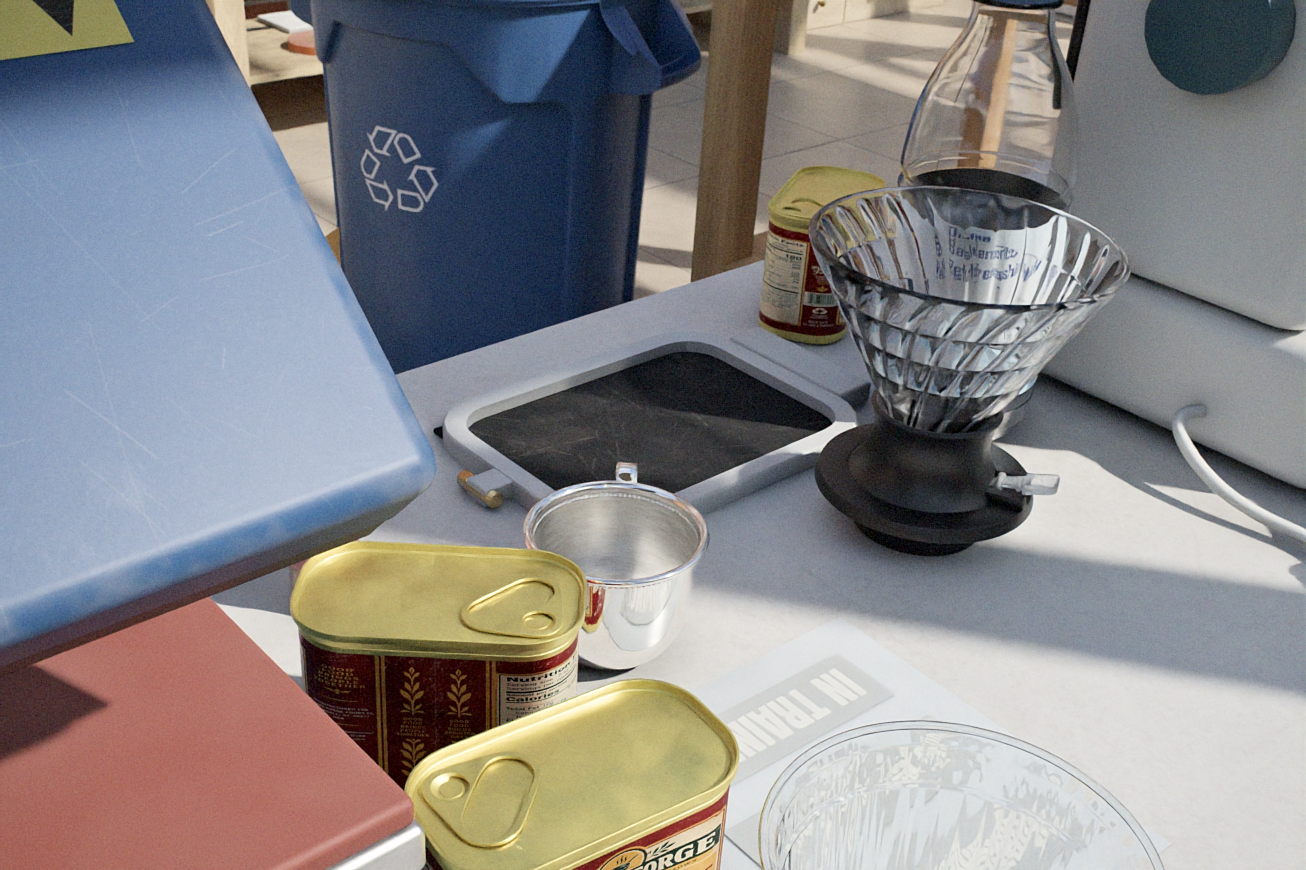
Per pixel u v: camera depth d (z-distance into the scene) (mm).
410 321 2394
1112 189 783
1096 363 824
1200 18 694
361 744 520
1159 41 713
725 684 607
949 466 677
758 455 768
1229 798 564
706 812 445
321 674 506
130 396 298
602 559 640
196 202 322
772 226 872
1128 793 564
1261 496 765
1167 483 771
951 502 680
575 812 431
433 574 531
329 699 511
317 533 314
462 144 2205
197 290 314
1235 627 662
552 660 505
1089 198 795
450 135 2199
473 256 2305
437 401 807
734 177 2295
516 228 2288
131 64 328
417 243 2310
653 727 465
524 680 504
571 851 413
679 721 469
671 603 586
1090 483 767
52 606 276
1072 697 613
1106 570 697
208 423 303
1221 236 744
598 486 625
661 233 3116
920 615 657
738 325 913
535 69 2142
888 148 3697
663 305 933
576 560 636
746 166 2303
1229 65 691
